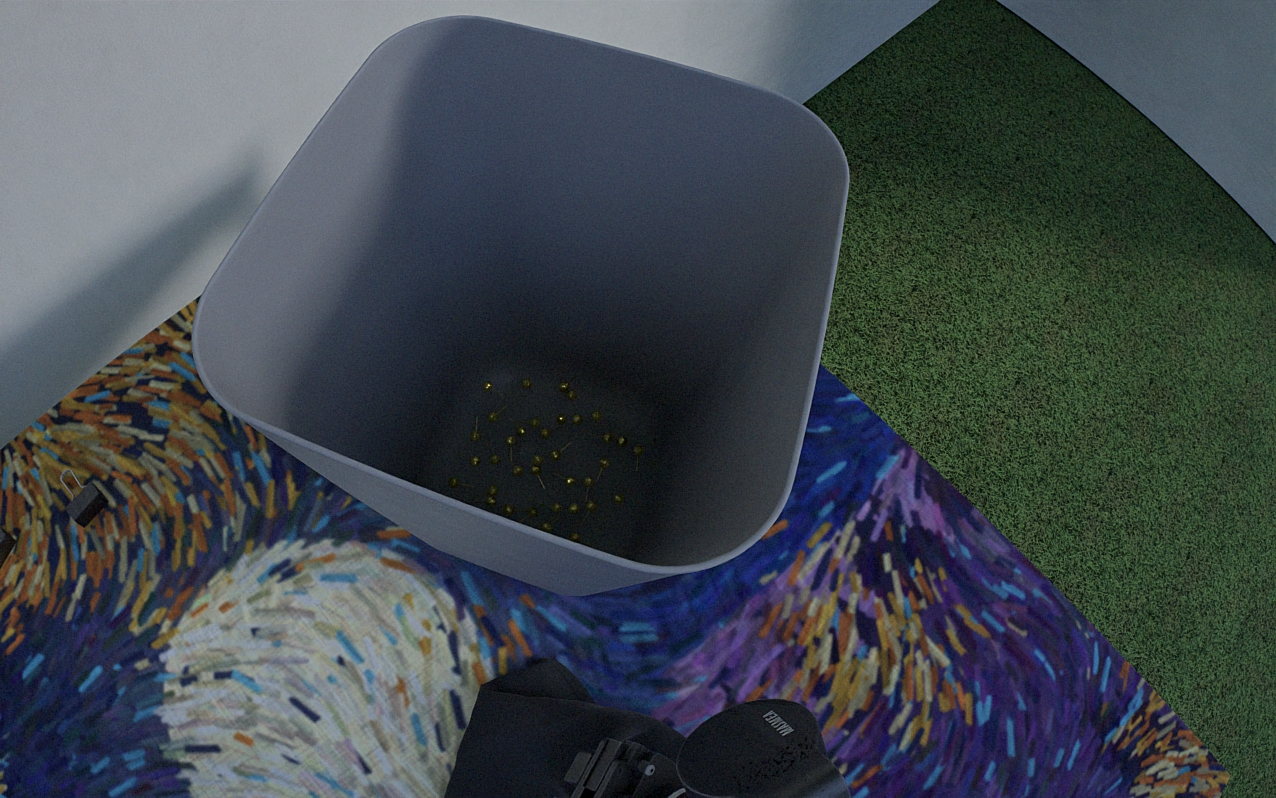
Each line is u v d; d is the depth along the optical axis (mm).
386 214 406
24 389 765
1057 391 1590
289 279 334
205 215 833
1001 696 457
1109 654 464
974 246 1810
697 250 439
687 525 372
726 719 274
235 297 299
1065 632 478
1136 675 450
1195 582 1304
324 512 535
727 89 351
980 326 1683
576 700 460
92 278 756
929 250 1797
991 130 2047
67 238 696
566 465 556
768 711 268
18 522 510
